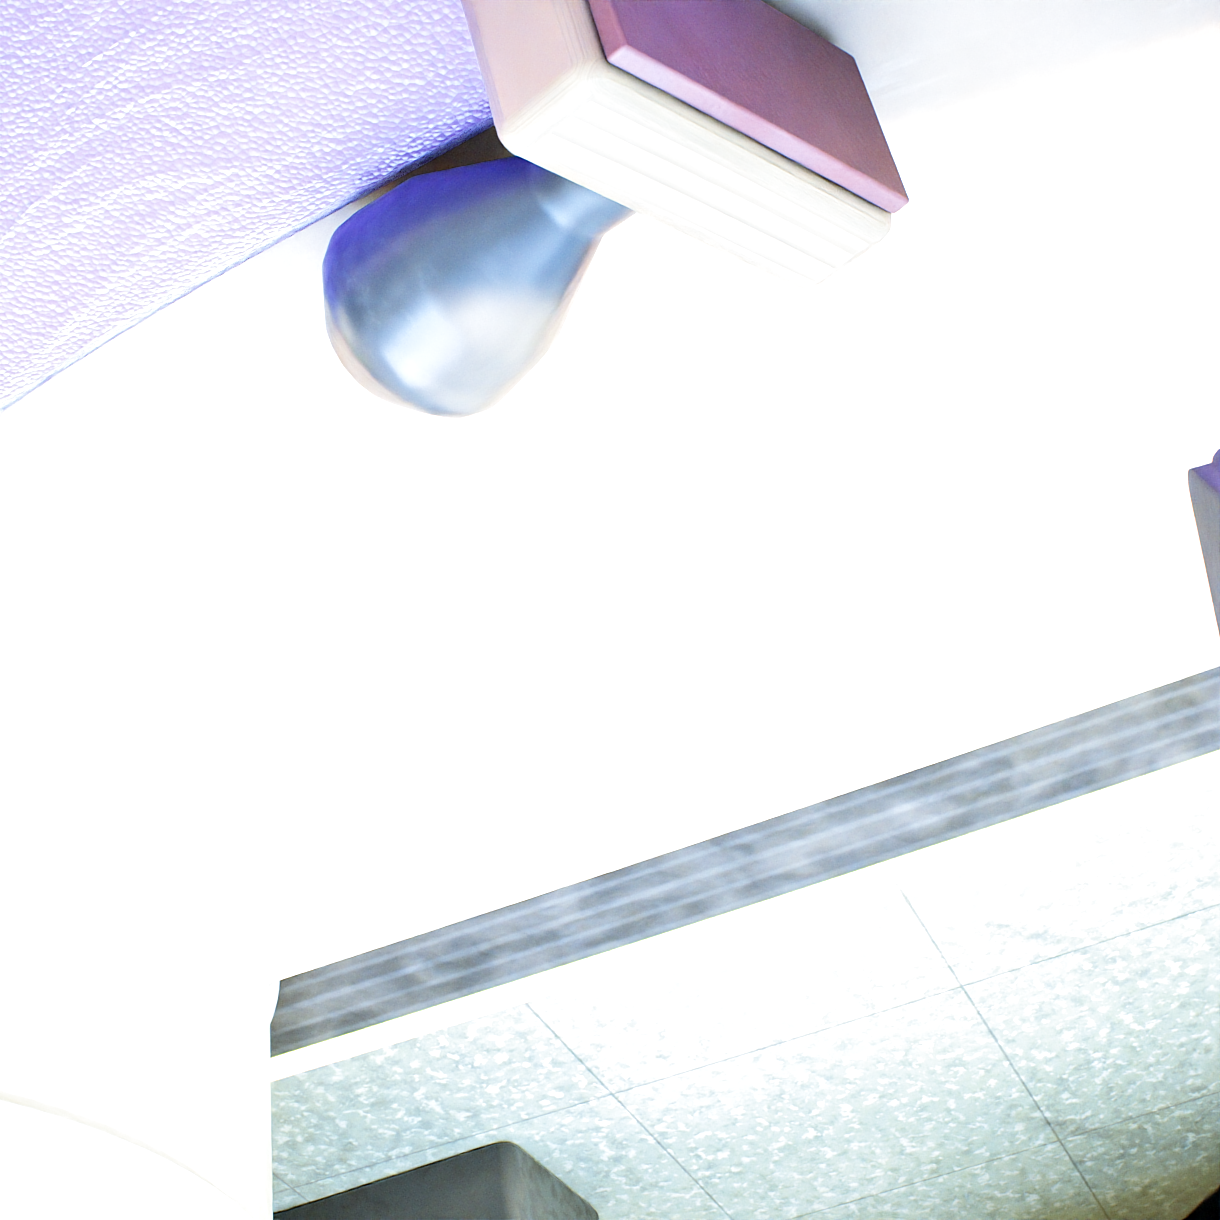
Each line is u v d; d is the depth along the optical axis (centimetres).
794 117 27.0
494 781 40.6
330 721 39.0
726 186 26.9
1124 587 38.1
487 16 25.9
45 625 36.6
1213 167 31.5
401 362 28.8
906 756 41.1
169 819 40.7
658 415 34.3
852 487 35.8
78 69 28.5
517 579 36.8
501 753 40.1
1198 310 33.6
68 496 34.5
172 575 36.0
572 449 34.7
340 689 38.4
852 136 28.0
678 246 31.9
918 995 188.8
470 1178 199.7
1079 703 40.5
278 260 31.5
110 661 37.4
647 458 35.0
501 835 41.8
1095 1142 211.3
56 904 42.3
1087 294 33.2
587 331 33.0
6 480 34.2
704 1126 202.2
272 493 34.9
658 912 176.2
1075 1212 222.1
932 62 29.9
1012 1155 211.7
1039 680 39.8
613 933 177.8
